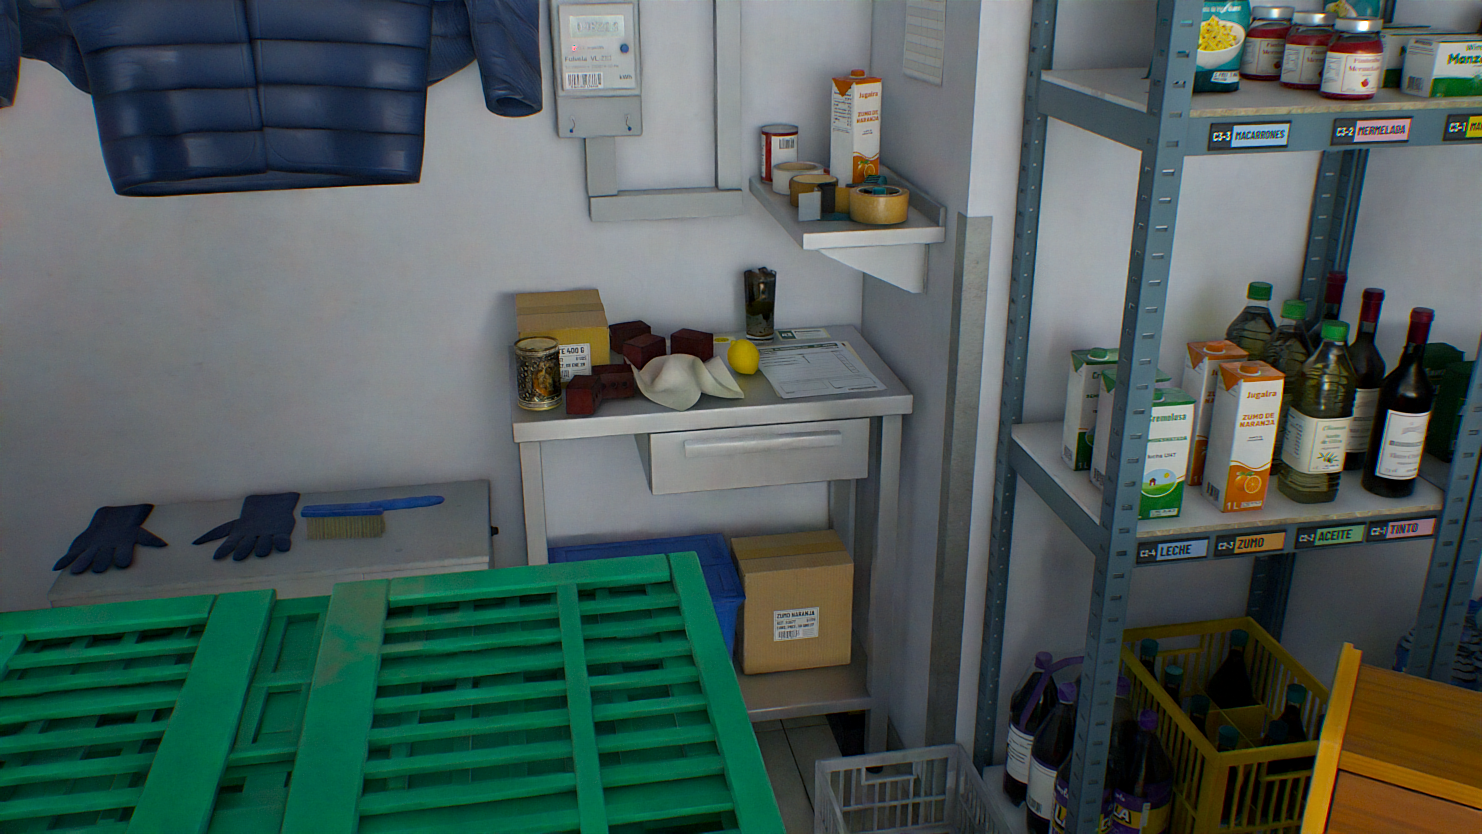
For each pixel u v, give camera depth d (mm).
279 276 2604
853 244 2247
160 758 514
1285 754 2160
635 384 2503
